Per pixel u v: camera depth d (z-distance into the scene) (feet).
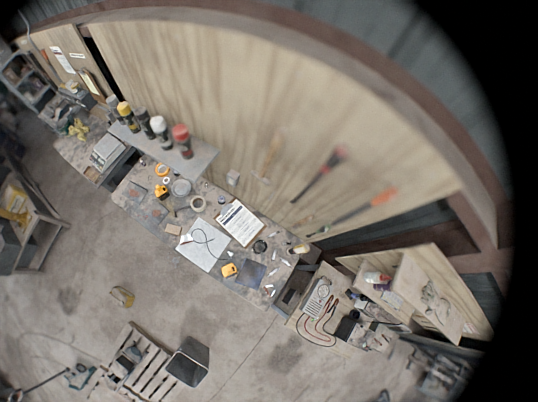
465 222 0.935
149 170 4.653
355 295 3.976
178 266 6.959
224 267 3.893
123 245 7.154
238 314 6.524
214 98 1.956
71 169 8.102
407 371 5.306
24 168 7.769
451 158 0.894
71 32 1.629
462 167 0.879
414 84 0.904
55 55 2.492
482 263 0.912
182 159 2.942
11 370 5.194
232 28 1.201
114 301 6.057
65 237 7.239
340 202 2.194
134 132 3.048
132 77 2.305
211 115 2.289
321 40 1.174
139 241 7.191
